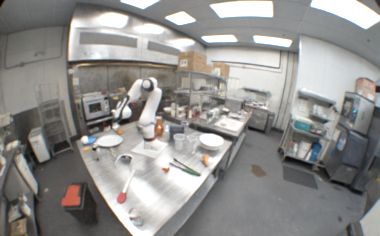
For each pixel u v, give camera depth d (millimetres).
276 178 1898
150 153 1153
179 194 751
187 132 1691
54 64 1589
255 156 2627
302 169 2035
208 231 1101
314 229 735
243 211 1343
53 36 1263
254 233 1005
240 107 2629
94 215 985
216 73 2464
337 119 1613
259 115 3793
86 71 2400
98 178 751
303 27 1365
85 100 2082
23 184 544
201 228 1141
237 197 1587
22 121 1121
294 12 1080
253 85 4276
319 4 549
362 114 886
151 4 1635
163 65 4491
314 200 1201
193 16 2218
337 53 1203
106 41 1721
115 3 1358
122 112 1012
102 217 1041
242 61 4230
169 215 593
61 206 895
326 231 589
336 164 1348
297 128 2015
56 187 1124
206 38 3778
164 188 788
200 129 2387
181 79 5901
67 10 931
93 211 1006
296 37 1913
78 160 1893
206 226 1167
